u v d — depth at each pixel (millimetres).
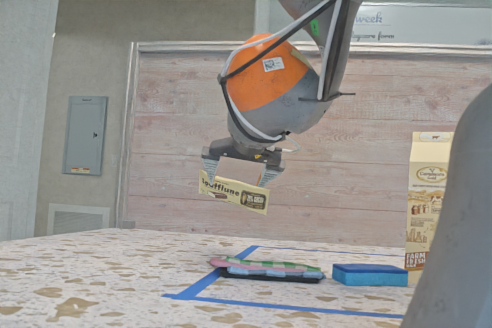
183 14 4325
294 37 2218
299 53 764
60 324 444
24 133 2328
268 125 782
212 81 1533
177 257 954
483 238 250
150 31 4369
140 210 1539
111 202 4292
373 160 1421
